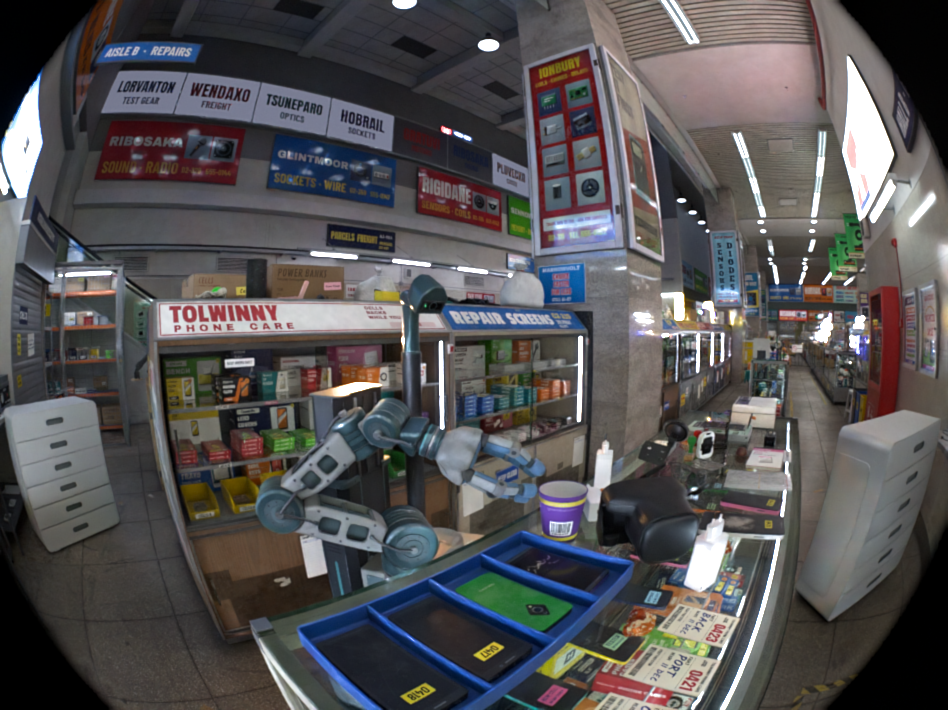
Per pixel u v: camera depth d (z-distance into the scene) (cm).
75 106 244.6
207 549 112.9
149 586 130.5
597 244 284.0
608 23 296.7
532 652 33.1
